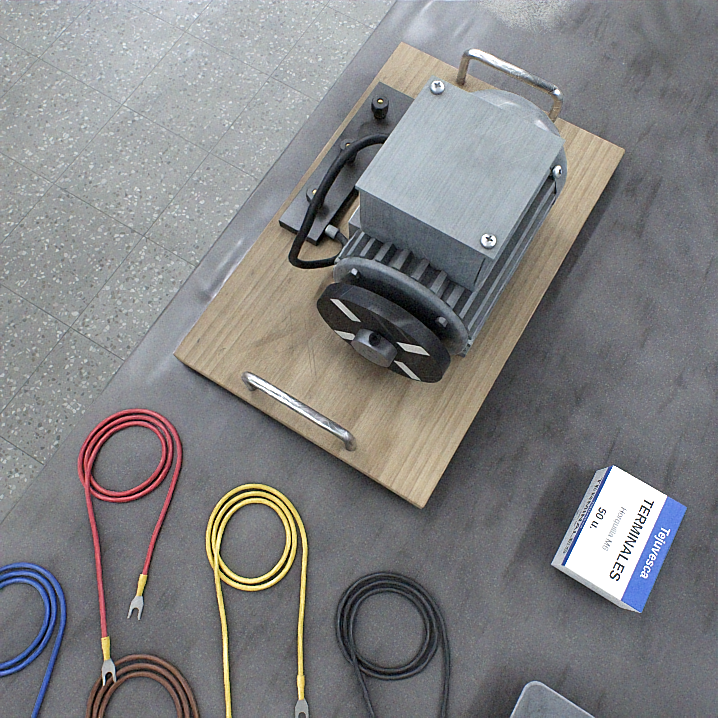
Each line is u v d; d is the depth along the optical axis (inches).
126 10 71.35
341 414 22.29
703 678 20.71
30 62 69.14
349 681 20.65
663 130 27.10
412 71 26.79
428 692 20.55
